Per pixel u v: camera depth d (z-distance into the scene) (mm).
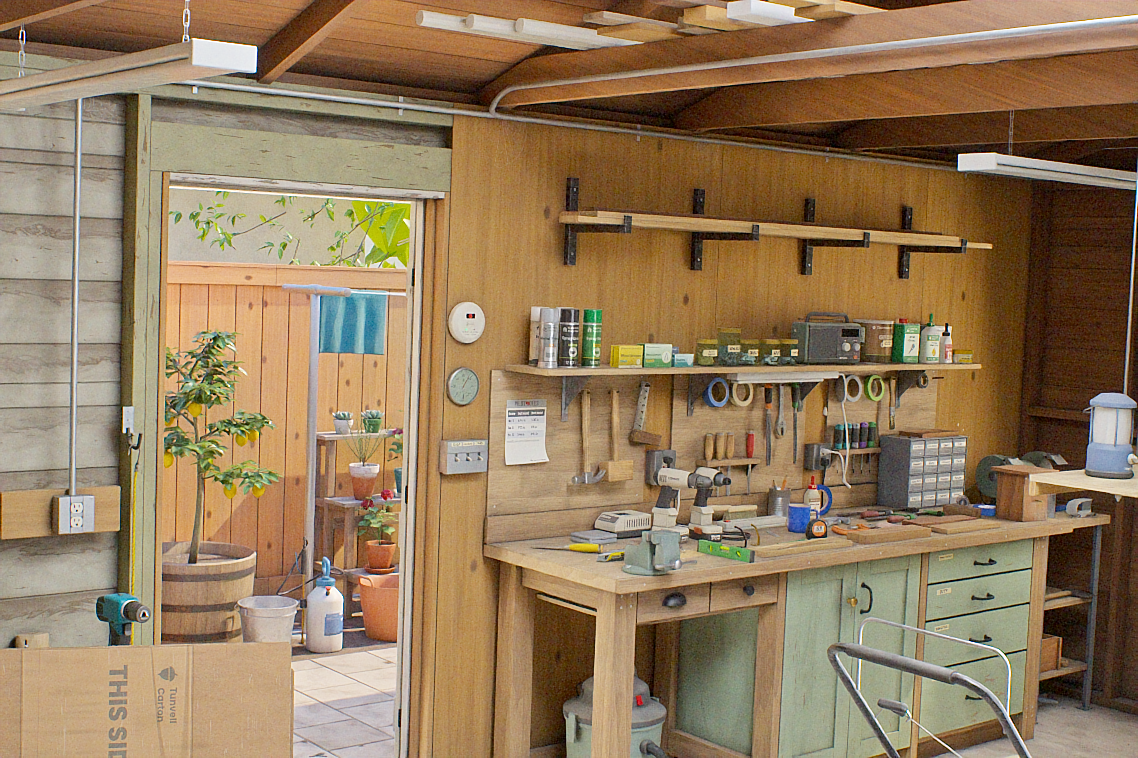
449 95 5069
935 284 6618
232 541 7944
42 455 4330
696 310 5744
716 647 5512
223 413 7856
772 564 5070
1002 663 6072
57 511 4226
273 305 7986
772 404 6024
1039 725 6443
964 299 6754
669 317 5661
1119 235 6775
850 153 6211
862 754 5570
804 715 5365
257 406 7974
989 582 5973
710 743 5510
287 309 8039
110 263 4411
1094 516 6596
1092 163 6873
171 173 4406
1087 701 6708
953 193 6647
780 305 6025
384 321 7975
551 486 5361
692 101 5594
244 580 7203
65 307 4338
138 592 4449
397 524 8574
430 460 5088
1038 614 6199
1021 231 6979
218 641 7134
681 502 5731
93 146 4351
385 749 5803
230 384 7325
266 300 7958
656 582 4748
